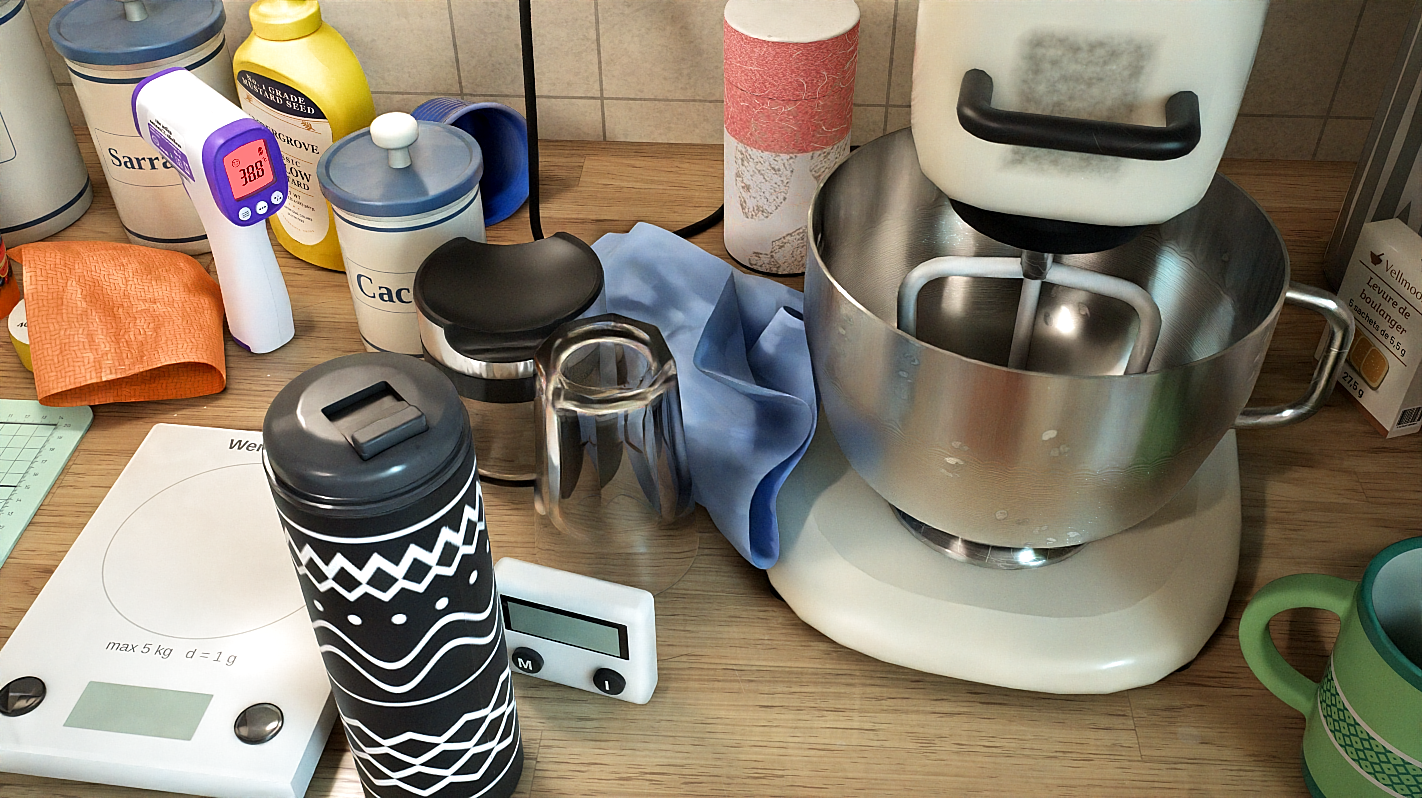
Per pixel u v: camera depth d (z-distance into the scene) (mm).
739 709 605
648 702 608
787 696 610
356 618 461
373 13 945
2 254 823
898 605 607
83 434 748
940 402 513
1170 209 475
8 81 838
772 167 810
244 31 961
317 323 828
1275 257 558
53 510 704
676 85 967
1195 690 611
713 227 908
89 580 634
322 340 815
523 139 908
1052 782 575
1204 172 469
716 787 574
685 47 947
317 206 837
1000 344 692
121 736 567
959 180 485
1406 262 700
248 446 706
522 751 576
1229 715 601
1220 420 529
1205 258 618
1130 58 435
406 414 429
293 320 830
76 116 1016
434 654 480
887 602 609
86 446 742
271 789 553
